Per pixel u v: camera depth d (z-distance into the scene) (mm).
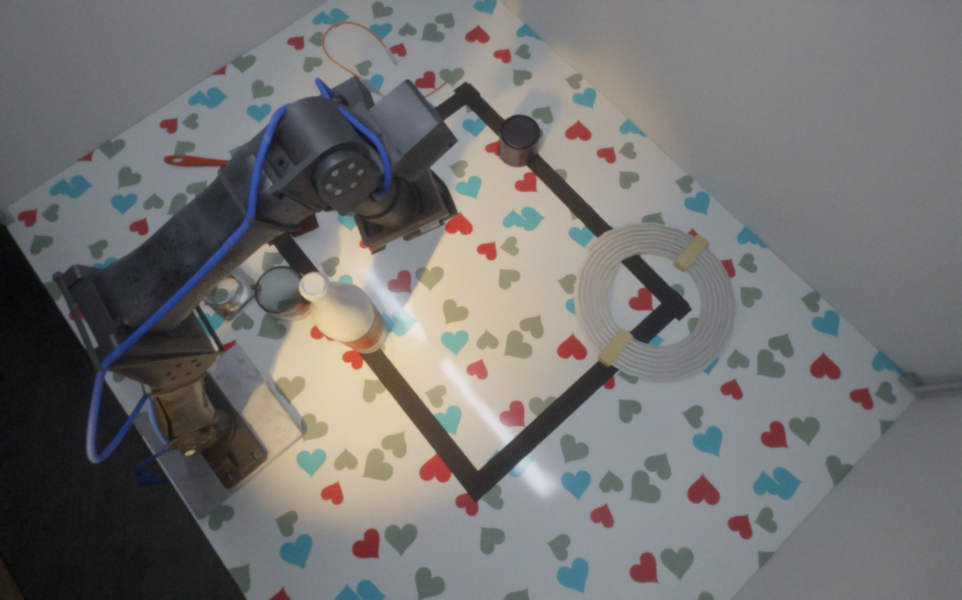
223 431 737
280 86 967
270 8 952
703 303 833
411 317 841
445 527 752
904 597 521
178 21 856
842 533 668
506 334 833
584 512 757
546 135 936
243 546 746
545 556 741
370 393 807
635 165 918
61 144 881
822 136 655
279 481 771
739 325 836
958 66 492
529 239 879
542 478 771
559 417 795
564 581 732
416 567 738
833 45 571
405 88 421
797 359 820
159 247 376
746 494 764
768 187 784
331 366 819
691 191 903
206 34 906
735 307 825
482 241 878
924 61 512
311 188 375
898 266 692
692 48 726
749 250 872
